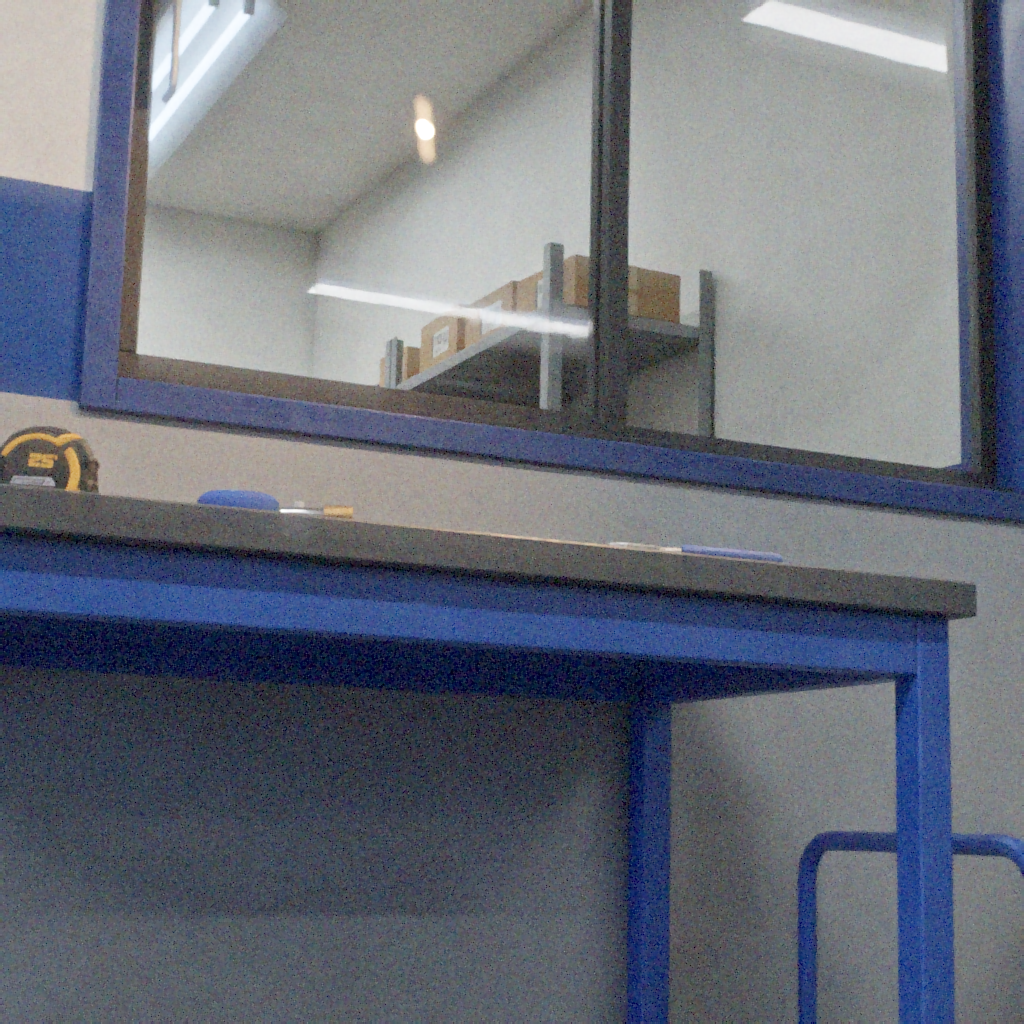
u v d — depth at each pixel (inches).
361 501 85.40
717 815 91.81
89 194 81.51
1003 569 102.53
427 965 83.68
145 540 56.36
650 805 88.25
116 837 78.09
